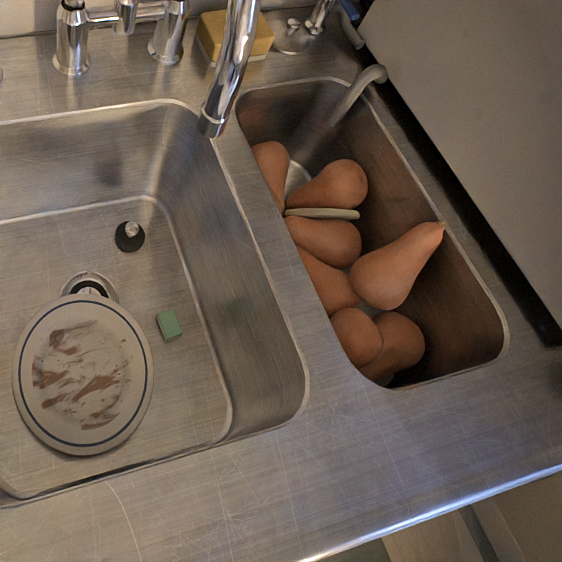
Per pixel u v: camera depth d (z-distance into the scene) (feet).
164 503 1.307
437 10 1.883
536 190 1.628
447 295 1.871
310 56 2.257
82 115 1.984
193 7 2.280
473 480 1.400
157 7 1.956
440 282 1.893
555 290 1.616
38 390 1.947
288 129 2.416
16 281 2.234
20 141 2.005
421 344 1.925
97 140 2.122
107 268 2.306
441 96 1.920
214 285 2.081
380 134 2.091
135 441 1.942
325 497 1.348
